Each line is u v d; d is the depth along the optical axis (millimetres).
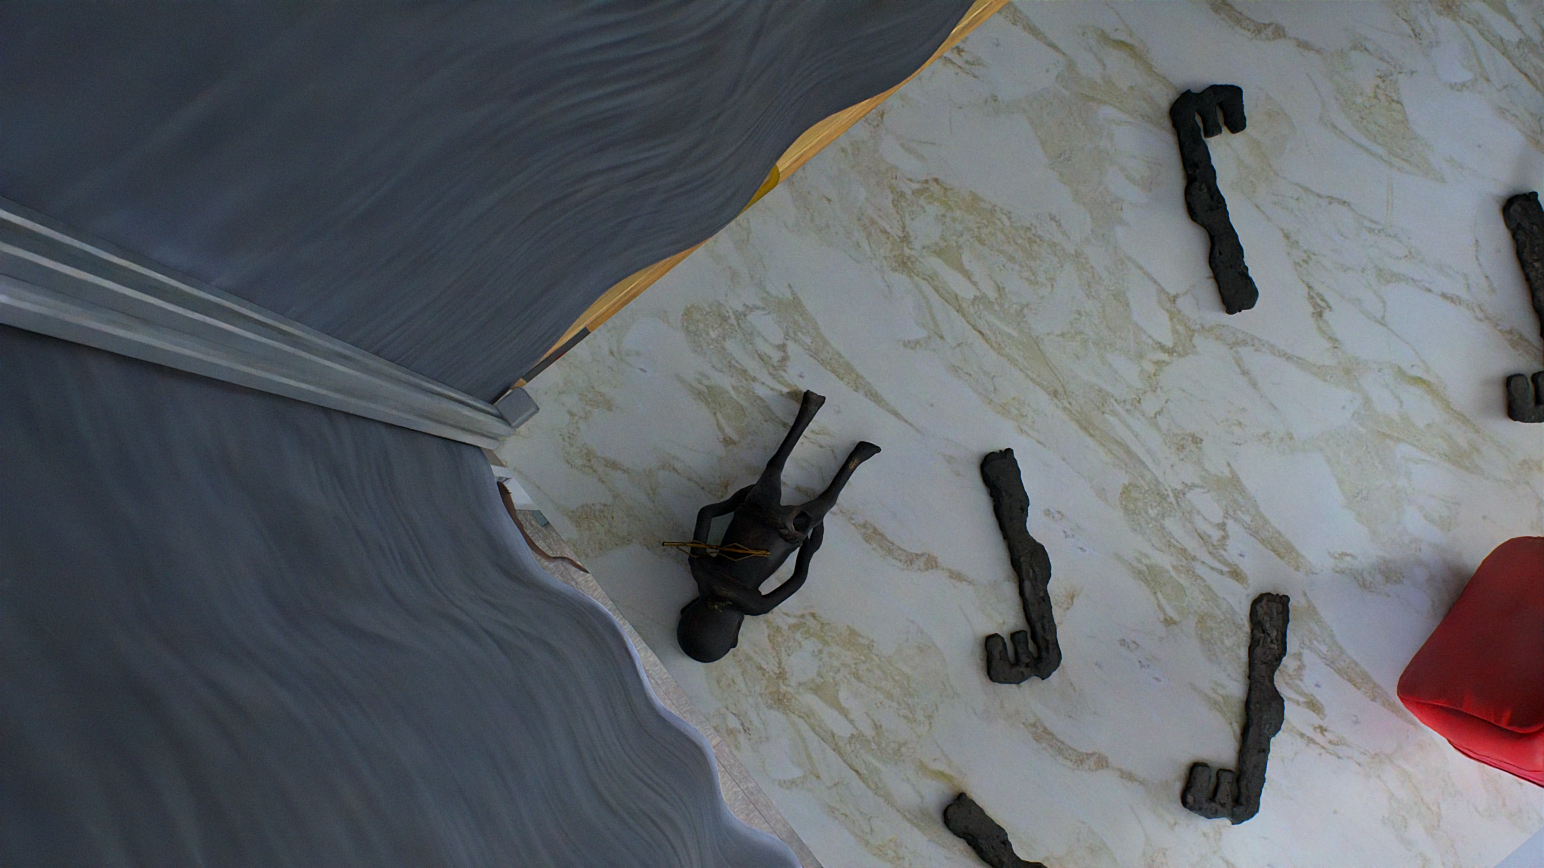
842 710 816
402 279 527
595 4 430
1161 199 832
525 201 572
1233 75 836
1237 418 825
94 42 277
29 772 208
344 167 411
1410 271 829
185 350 372
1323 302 828
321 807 285
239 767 266
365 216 452
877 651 818
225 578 348
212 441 402
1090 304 829
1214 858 812
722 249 831
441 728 390
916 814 813
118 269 331
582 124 530
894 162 833
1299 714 816
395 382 556
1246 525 822
